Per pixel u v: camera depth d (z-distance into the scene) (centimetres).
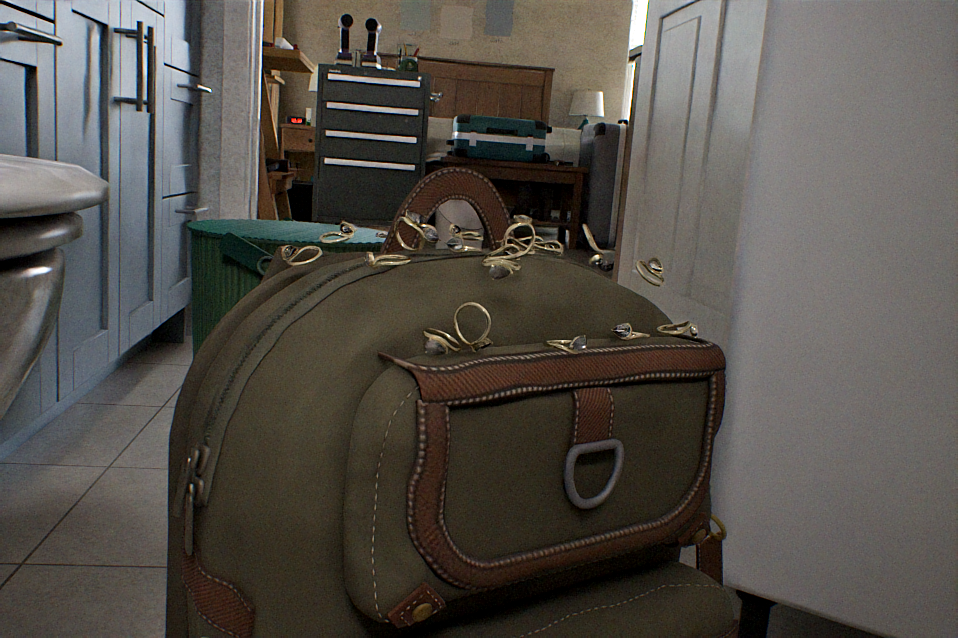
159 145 165.9
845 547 77.5
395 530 39.5
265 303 48.4
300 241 122.4
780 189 77.3
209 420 44.1
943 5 69.3
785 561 80.5
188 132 192.9
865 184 73.6
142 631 86.4
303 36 715.4
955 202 70.2
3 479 120.2
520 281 47.3
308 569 41.0
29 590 92.3
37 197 38.7
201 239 127.3
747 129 147.2
